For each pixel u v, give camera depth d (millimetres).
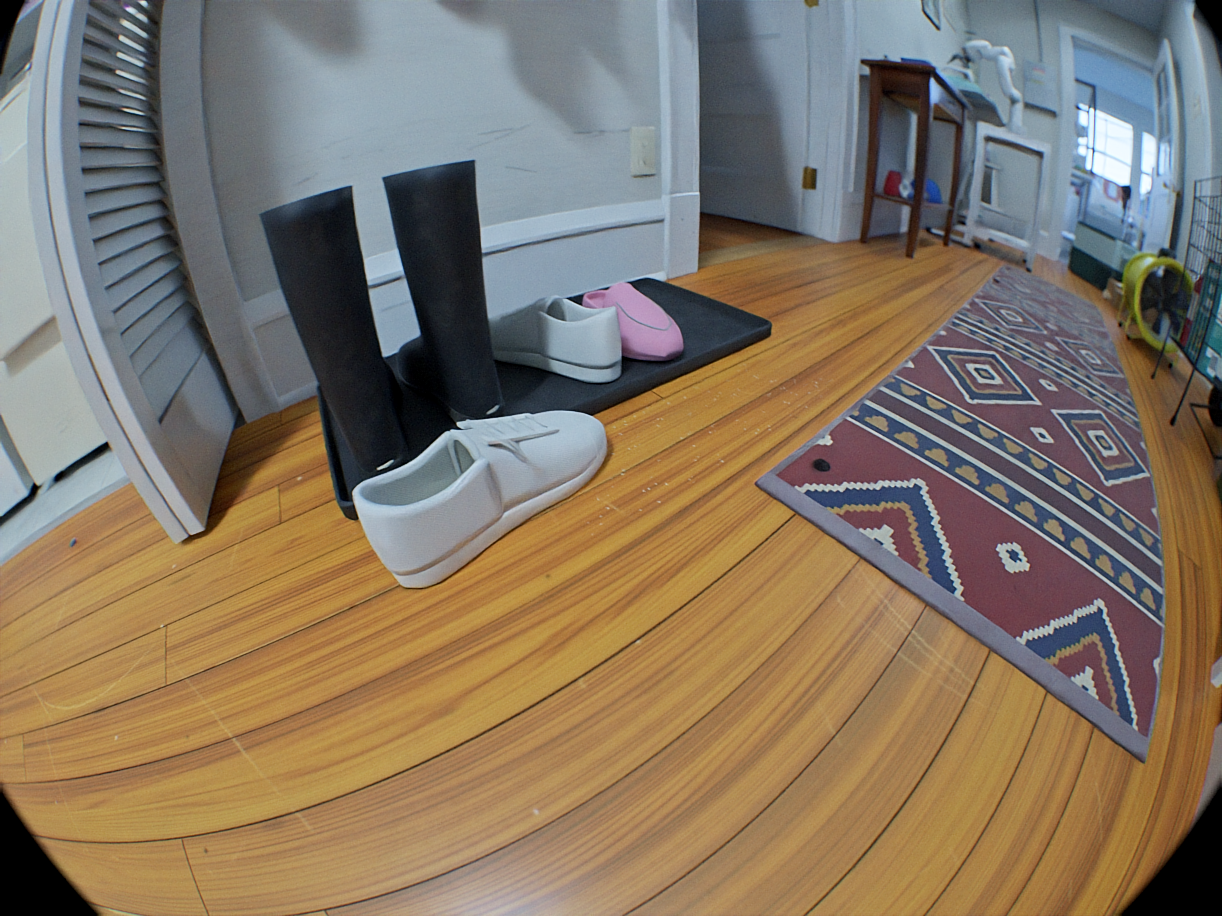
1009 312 962
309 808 184
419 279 452
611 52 721
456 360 508
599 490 478
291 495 471
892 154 1603
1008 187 2309
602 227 904
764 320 787
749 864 171
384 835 182
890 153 1587
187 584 335
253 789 180
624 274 1004
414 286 466
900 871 135
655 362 704
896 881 129
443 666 308
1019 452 465
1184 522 257
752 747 246
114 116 202
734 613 344
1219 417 379
